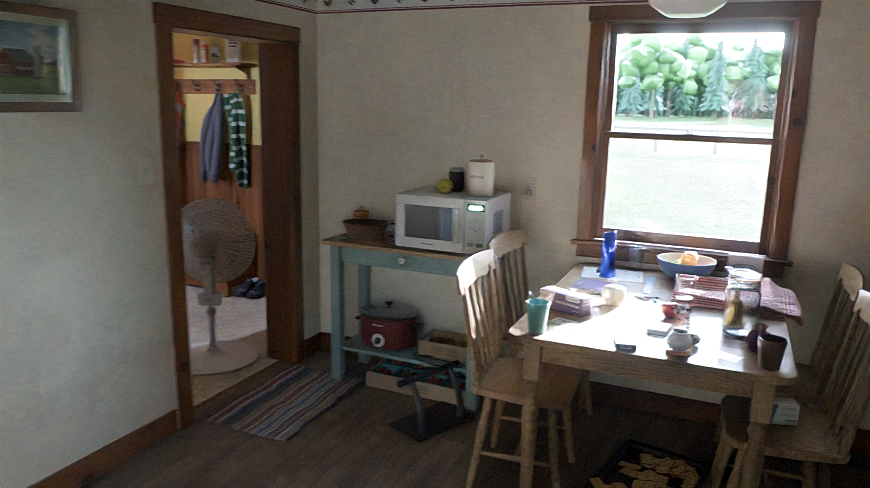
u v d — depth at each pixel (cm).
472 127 352.6
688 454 299.3
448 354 351.2
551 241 346.4
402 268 342.6
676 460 286.9
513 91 340.0
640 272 317.9
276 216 379.8
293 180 372.0
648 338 227.0
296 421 320.7
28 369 238.5
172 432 306.7
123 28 260.4
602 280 301.8
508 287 320.0
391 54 363.8
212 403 339.5
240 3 319.8
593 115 324.3
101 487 262.9
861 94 278.6
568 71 327.0
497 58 340.3
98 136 255.6
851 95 280.2
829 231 293.1
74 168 247.5
